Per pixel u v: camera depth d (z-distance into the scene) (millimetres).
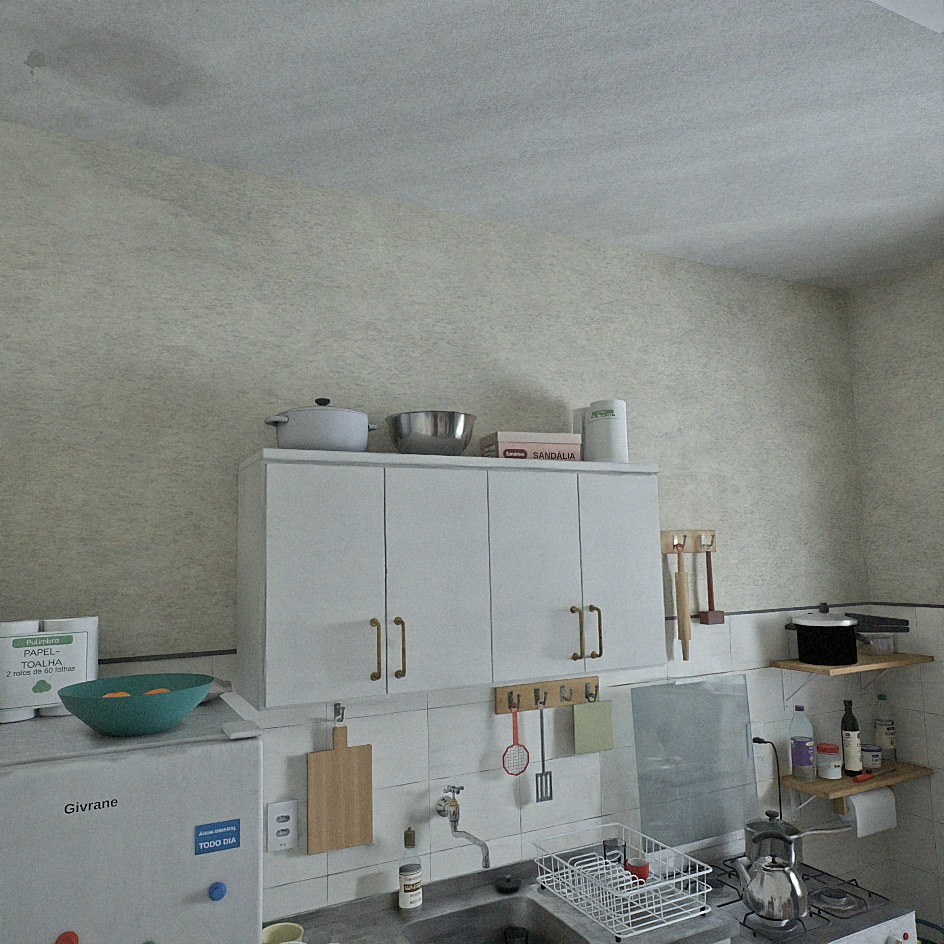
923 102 1892
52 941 1209
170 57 1655
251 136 1970
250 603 1843
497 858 2263
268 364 2110
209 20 1545
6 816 1199
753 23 1593
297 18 1545
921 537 2955
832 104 1891
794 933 2026
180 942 1291
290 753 2026
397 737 2164
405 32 1594
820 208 2469
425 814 2177
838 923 2074
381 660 1844
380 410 2247
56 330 1880
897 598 3035
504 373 2455
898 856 3002
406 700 2188
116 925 1251
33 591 1799
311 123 1918
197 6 1505
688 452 2776
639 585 2221
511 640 2011
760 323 3020
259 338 2107
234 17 1538
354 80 1750
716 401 2867
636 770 2523
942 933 2732
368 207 2299
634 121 1944
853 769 2786
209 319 2051
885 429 3100
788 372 3064
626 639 2180
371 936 1956
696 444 2798
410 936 2006
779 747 2824
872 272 3058
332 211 2245
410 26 1576
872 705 3079
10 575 1781
